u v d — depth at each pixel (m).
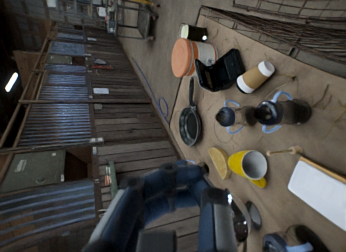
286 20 1.393
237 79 0.642
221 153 0.786
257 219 0.658
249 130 0.682
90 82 4.298
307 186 0.493
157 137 3.310
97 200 2.204
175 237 0.072
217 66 0.772
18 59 5.154
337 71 1.129
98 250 0.095
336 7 1.169
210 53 0.808
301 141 0.522
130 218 0.117
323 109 0.475
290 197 0.558
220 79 0.784
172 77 3.173
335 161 0.461
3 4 7.587
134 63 5.501
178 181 0.160
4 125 7.241
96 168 2.551
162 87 3.599
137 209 0.129
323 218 0.494
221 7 2.014
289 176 0.557
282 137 0.571
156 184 0.148
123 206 0.121
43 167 2.421
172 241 0.070
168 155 3.004
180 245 1.940
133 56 5.572
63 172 2.420
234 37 0.731
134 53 5.449
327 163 0.474
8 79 8.626
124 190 0.135
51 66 4.723
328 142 0.469
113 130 3.235
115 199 0.128
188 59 0.762
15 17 7.813
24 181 2.239
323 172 0.444
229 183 0.789
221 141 0.823
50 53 5.316
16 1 7.664
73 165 2.671
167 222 2.099
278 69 0.575
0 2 7.513
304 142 0.516
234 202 0.640
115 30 3.458
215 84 0.787
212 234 0.114
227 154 0.792
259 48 0.634
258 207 0.661
